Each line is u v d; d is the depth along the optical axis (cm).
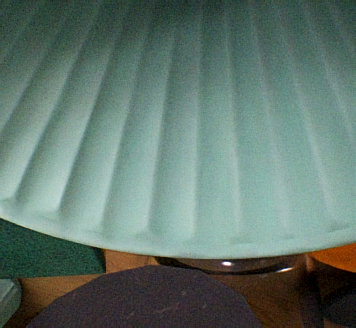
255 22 18.4
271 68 18.4
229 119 18.6
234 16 18.6
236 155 18.6
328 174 17.8
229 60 18.6
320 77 17.8
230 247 18.7
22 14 16.8
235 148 18.6
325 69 17.7
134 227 18.7
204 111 18.8
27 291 42.8
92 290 7.8
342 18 17.2
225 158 18.7
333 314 38.3
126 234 18.8
